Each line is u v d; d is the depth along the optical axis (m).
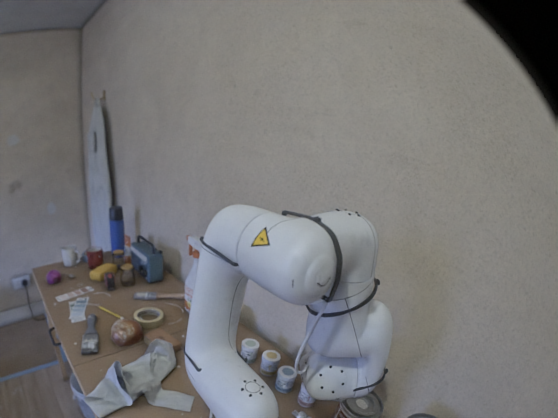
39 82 1.670
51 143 1.978
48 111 1.833
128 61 1.186
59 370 1.960
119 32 1.157
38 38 1.448
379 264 0.575
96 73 1.550
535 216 0.216
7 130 1.749
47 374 1.921
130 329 0.920
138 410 0.712
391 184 0.486
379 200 0.525
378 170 0.500
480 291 0.372
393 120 0.418
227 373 0.391
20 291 2.404
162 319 1.035
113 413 0.702
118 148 1.566
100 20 1.283
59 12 1.195
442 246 0.428
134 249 1.361
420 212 0.450
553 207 0.168
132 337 0.920
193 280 1.023
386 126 0.439
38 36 1.437
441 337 0.473
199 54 0.796
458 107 0.276
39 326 2.418
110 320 1.058
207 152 0.961
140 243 1.381
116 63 1.293
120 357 0.885
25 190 2.054
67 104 1.876
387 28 0.297
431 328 0.492
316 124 0.584
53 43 1.532
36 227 2.239
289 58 0.548
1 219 2.055
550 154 0.127
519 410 0.296
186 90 0.929
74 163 2.152
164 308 1.128
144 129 1.266
